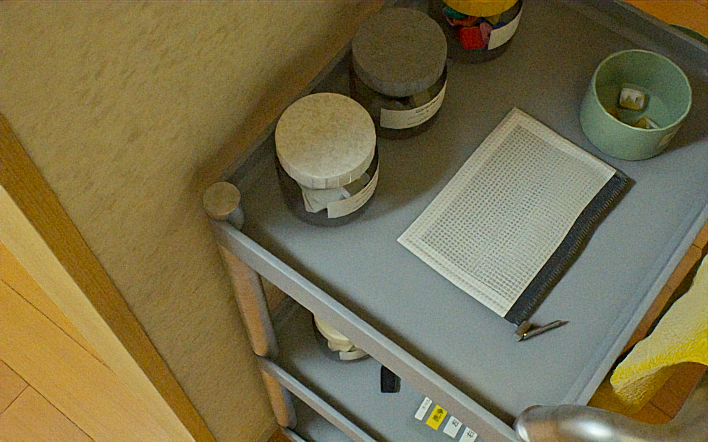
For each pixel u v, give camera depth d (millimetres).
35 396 1281
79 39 419
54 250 492
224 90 566
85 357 1307
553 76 638
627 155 598
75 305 643
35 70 406
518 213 588
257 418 1133
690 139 613
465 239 580
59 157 460
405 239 579
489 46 621
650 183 597
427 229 582
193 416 878
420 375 521
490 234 577
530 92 632
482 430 523
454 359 543
